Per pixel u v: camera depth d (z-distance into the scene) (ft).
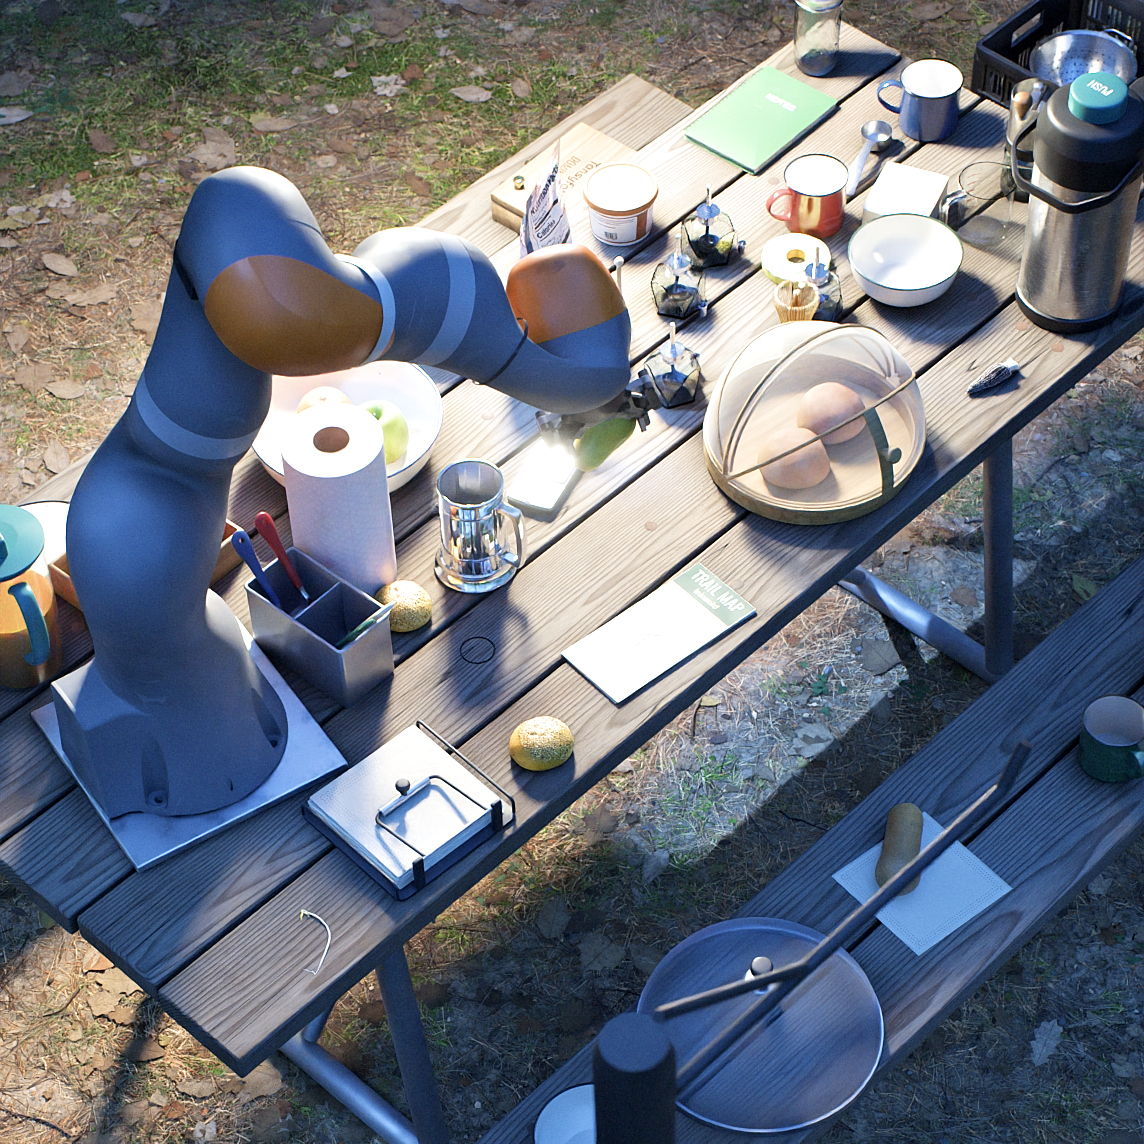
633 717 11.523
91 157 17.532
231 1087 13.506
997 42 17.038
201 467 9.990
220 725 11.090
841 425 11.785
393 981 12.065
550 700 11.596
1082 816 12.402
